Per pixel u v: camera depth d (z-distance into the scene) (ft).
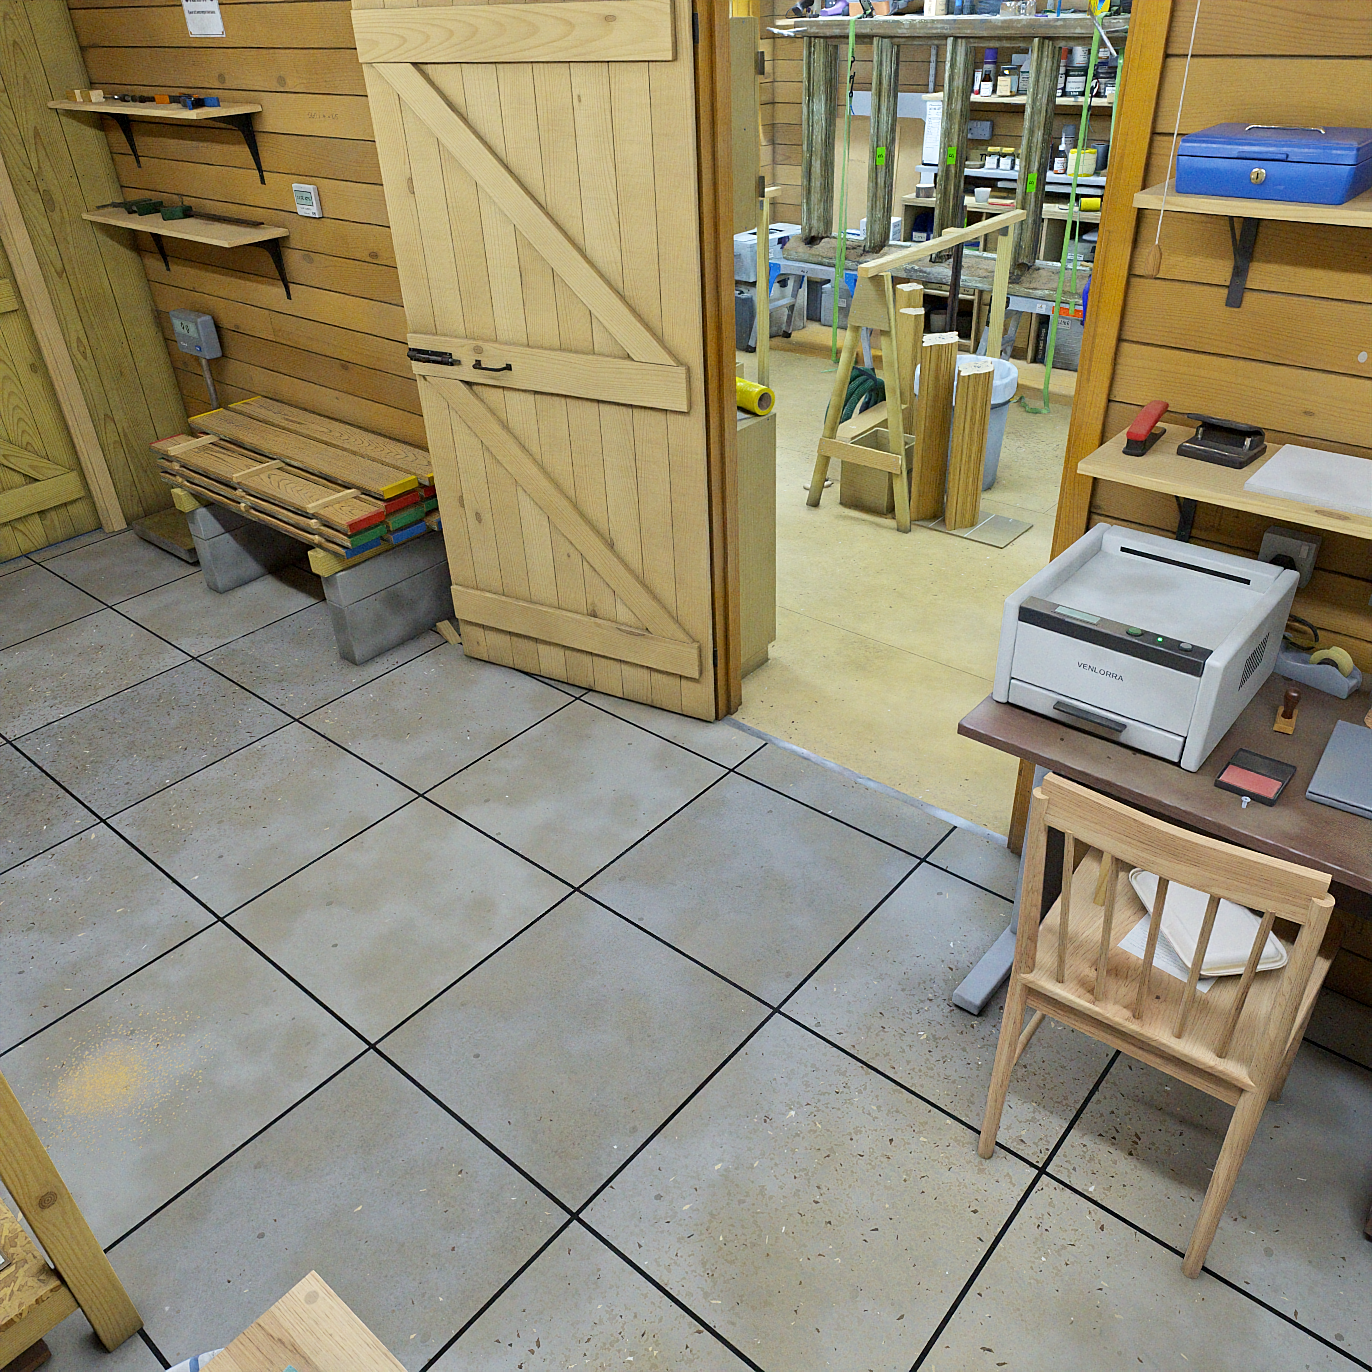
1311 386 6.199
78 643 12.616
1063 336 19.097
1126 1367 5.749
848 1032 7.612
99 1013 8.026
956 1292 6.106
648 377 9.068
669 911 8.657
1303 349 6.145
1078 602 6.353
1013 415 17.557
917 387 14.672
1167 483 6.059
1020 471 15.664
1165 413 6.782
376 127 9.215
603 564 10.299
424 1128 7.113
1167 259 6.396
